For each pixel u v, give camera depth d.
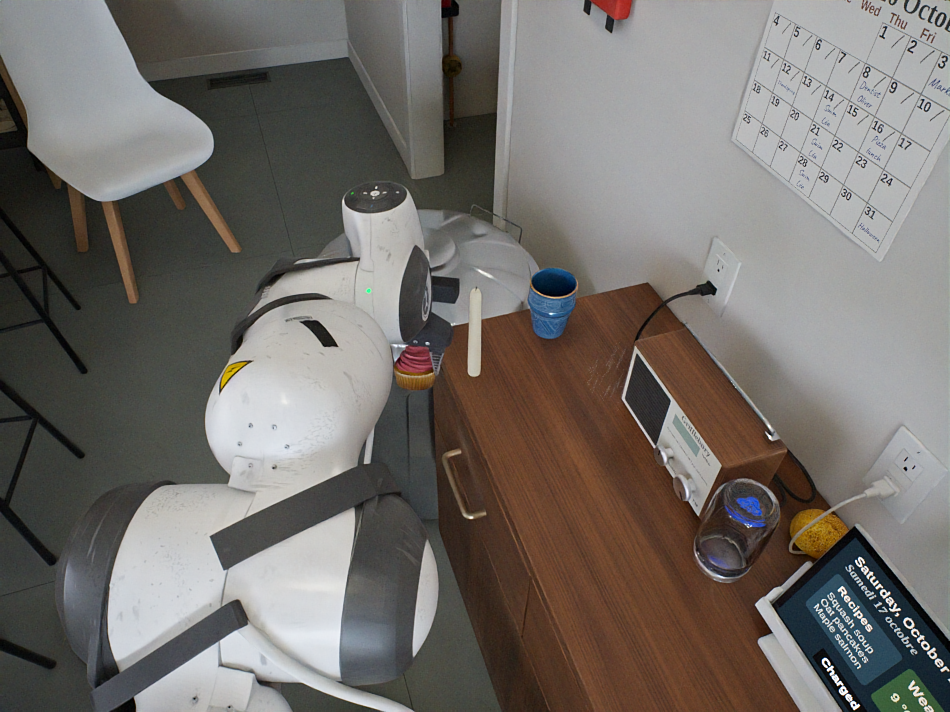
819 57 0.816
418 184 3.070
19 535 1.834
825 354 0.923
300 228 2.826
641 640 0.837
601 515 0.958
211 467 1.993
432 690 1.570
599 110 1.360
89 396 2.178
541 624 0.923
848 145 0.804
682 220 1.172
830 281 0.886
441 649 1.635
